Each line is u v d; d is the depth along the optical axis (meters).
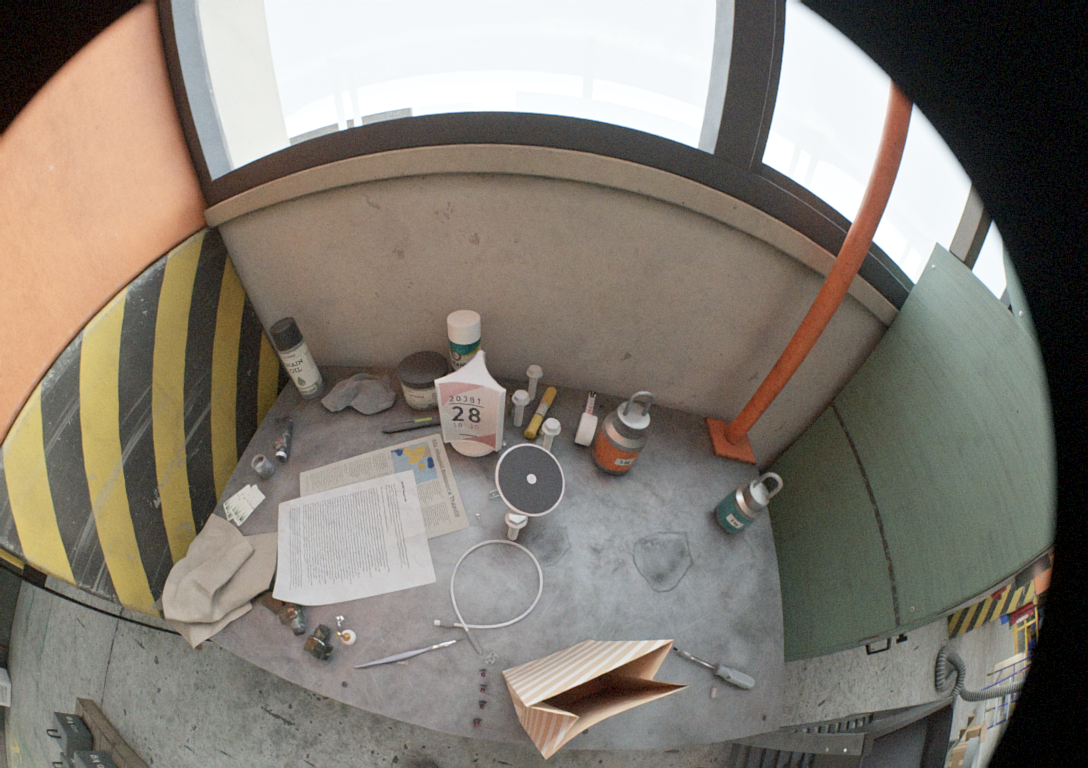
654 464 0.603
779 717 0.329
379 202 0.438
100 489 0.351
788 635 0.526
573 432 0.645
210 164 0.310
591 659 0.302
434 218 0.461
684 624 0.447
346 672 0.435
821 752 0.360
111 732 0.731
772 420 0.639
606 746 0.365
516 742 0.380
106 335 0.299
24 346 0.137
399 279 0.586
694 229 0.360
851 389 0.397
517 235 0.469
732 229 0.328
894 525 0.271
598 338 0.621
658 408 0.679
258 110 0.331
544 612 0.477
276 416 0.703
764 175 0.219
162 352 0.441
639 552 0.516
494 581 0.505
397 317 0.673
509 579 0.505
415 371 0.633
